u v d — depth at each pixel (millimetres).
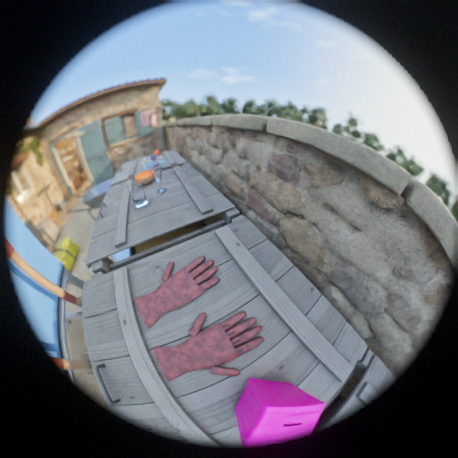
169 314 276
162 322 254
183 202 659
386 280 192
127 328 199
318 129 245
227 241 472
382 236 203
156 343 204
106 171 2686
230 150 707
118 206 601
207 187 791
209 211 608
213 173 951
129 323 212
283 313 288
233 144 635
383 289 199
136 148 3046
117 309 239
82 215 1661
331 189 321
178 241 567
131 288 305
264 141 474
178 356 186
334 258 374
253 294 348
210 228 643
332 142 229
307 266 489
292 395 76
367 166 177
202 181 850
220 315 295
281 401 61
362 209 243
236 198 831
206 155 980
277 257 452
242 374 170
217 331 251
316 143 268
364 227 254
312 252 447
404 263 139
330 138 229
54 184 1425
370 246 238
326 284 431
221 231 506
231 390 132
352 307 309
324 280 432
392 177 131
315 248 427
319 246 408
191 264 394
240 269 410
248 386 131
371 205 223
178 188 767
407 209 125
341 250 328
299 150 366
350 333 210
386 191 163
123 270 327
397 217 160
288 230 534
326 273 416
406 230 135
